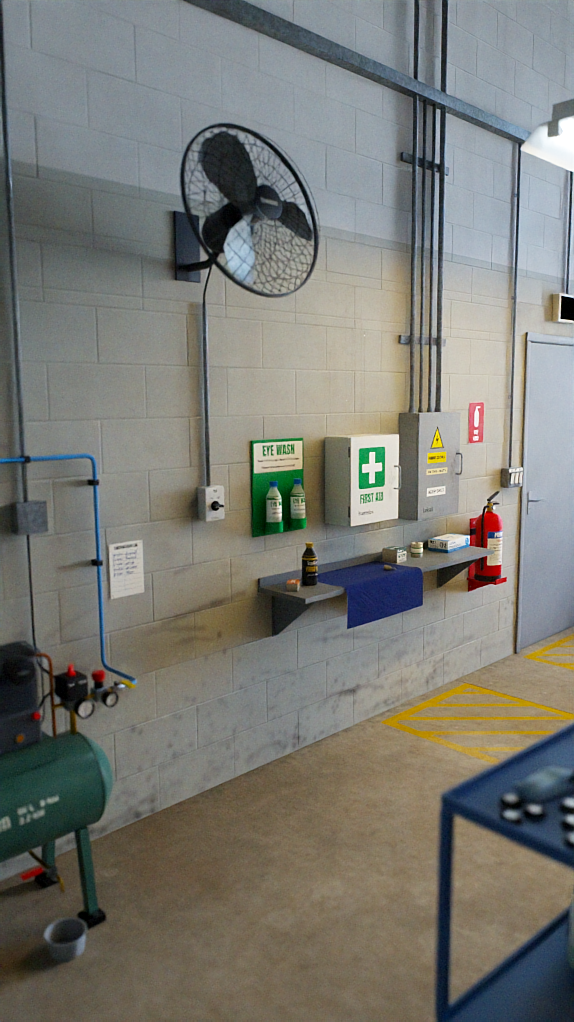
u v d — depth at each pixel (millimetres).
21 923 2549
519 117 4636
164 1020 2143
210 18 3042
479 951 2403
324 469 3747
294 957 2385
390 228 3913
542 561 5369
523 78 4625
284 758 3719
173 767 3279
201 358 3173
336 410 3766
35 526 2679
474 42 4253
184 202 2558
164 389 3063
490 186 4493
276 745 3702
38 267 2655
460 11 4141
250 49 3193
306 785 3456
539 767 1900
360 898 2667
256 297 3345
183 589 3223
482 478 4733
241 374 3329
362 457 3676
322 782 3482
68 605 2861
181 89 2981
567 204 5135
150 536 3084
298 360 3557
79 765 2506
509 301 4752
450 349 4372
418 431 4025
